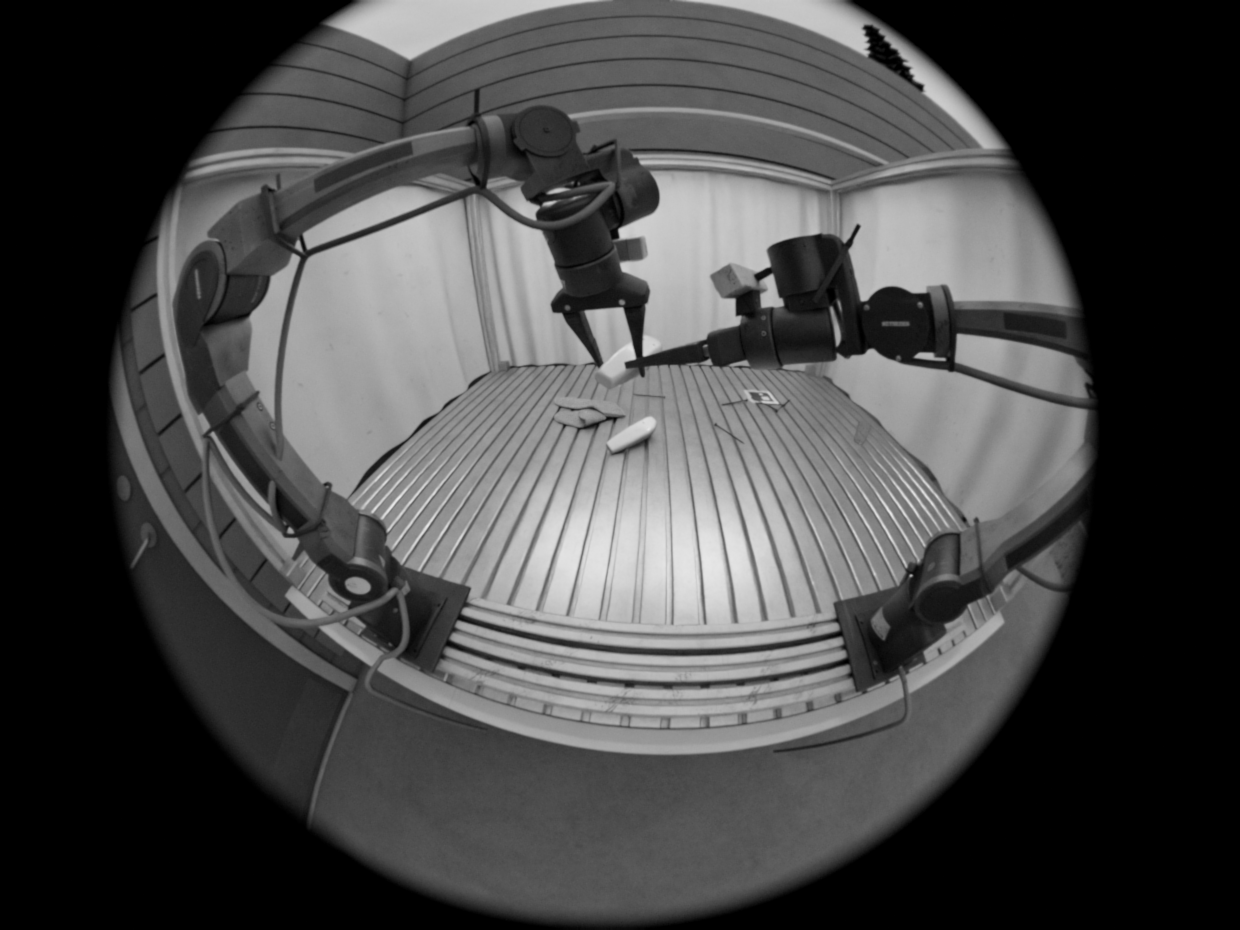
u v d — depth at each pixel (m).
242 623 0.272
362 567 0.189
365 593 0.197
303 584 0.311
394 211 0.554
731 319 1.018
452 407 0.917
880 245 0.518
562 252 0.214
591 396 0.911
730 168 0.678
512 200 0.881
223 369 0.085
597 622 0.293
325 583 0.323
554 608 0.339
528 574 0.386
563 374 1.106
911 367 0.504
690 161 0.697
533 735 0.196
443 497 0.533
